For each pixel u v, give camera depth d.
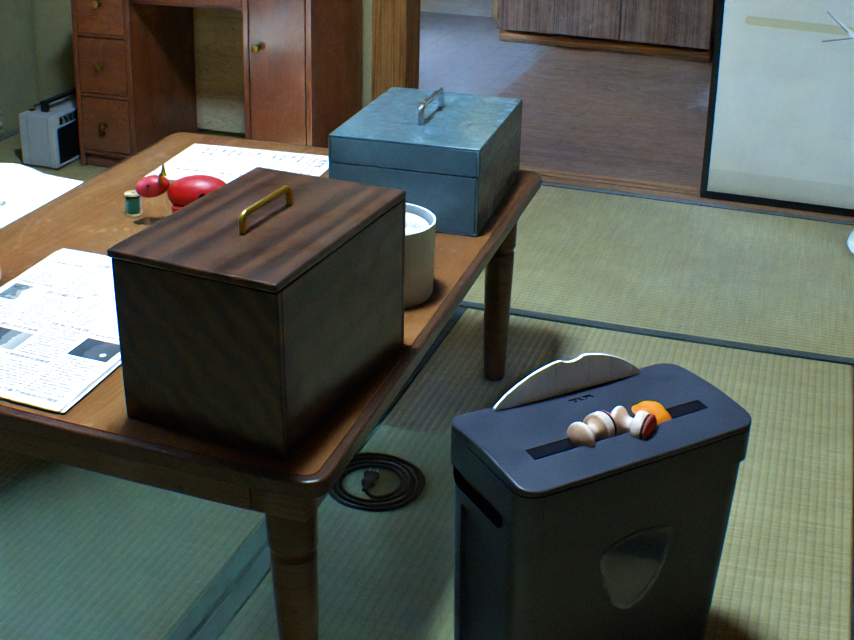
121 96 3.226
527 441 1.251
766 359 2.288
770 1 2.999
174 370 1.181
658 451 1.248
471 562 1.326
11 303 1.485
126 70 3.193
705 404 1.338
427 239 1.520
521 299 2.543
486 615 1.297
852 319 2.475
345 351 1.268
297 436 1.183
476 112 1.939
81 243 1.708
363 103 3.420
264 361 1.130
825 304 2.550
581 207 3.124
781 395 2.144
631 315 2.478
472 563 1.324
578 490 1.196
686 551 1.332
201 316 1.143
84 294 1.523
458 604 1.365
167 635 1.458
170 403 1.198
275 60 3.036
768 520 1.753
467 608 1.360
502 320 2.135
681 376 1.404
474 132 1.824
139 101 3.250
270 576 1.594
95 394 1.276
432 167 1.766
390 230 1.338
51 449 1.262
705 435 1.281
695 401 1.346
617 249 2.840
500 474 1.202
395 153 1.774
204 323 1.144
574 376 1.367
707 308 2.520
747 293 2.602
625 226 2.995
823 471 1.888
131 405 1.222
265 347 1.124
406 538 1.698
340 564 1.630
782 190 3.152
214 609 1.521
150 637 1.449
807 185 3.125
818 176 3.107
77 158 3.390
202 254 1.159
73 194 1.915
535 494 1.170
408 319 1.500
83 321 1.445
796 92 3.054
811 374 2.227
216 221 1.249
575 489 1.194
